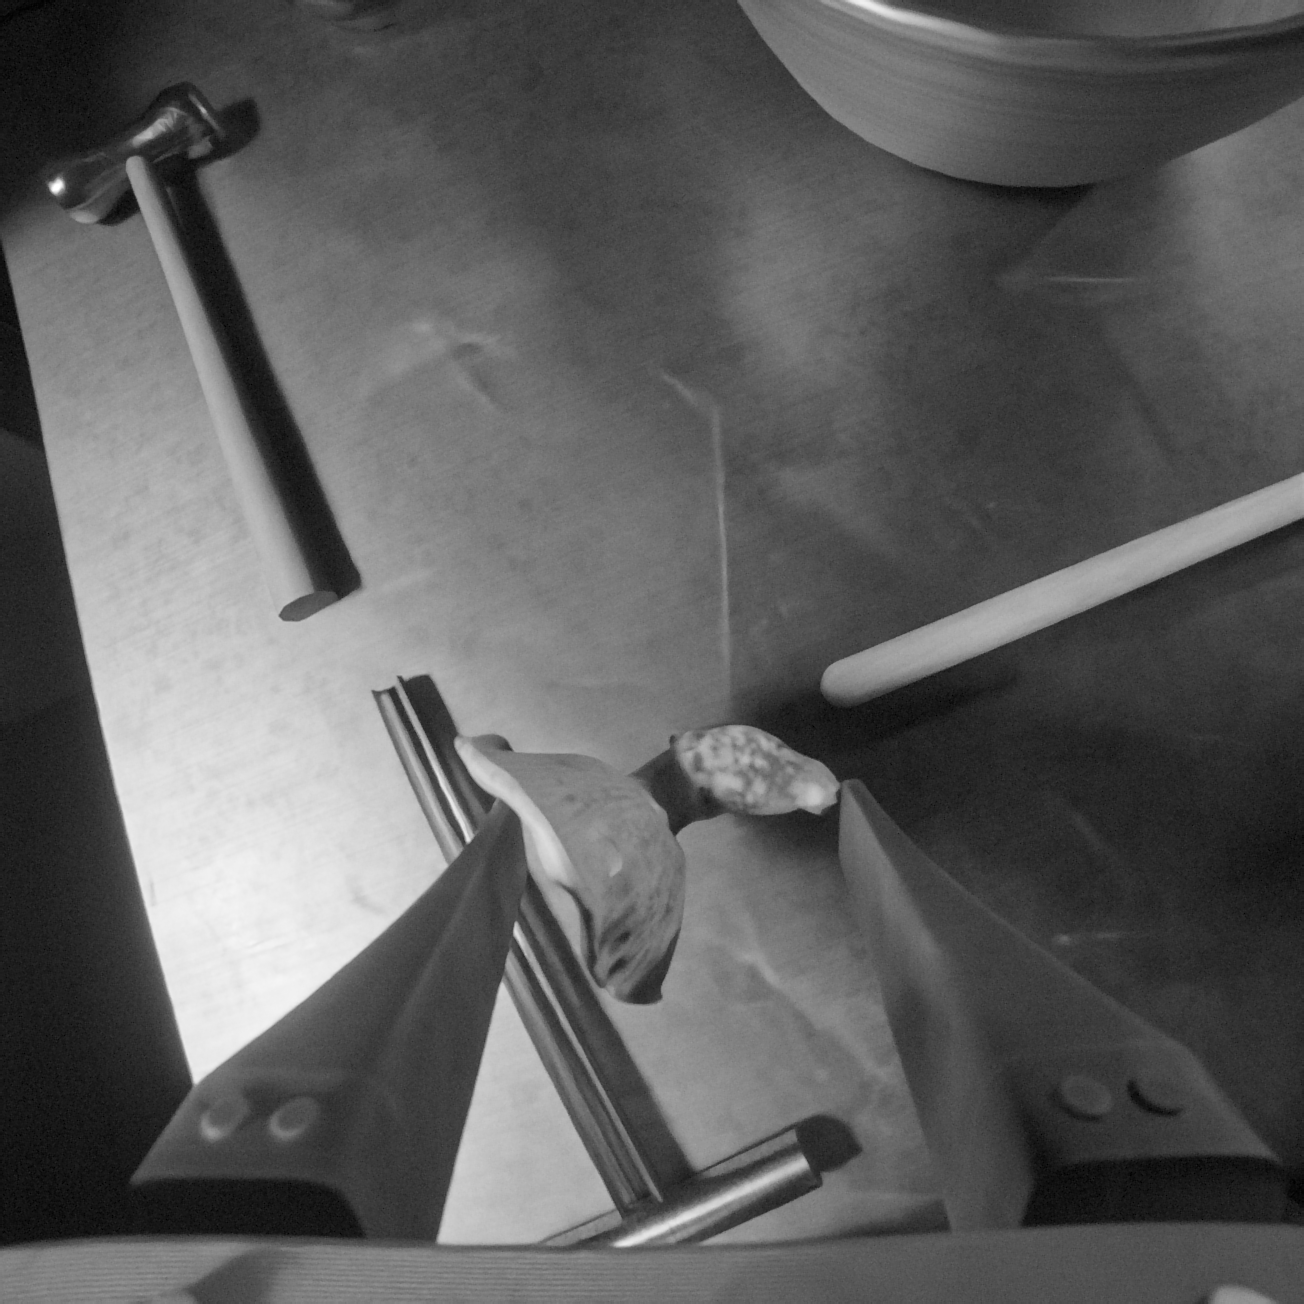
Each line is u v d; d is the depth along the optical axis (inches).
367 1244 2.24
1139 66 4.91
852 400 8.94
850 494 8.81
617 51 9.98
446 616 9.31
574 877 4.66
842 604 8.68
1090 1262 2.03
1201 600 8.12
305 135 10.55
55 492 10.42
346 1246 2.21
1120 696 8.13
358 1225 2.63
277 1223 2.65
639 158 9.72
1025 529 8.49
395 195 10.18
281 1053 3.12
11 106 11.42
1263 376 8.29
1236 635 8.02
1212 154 8.68
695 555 8.98
